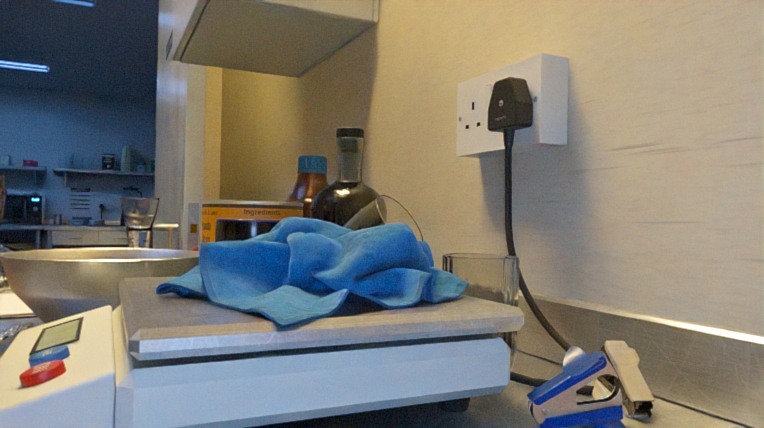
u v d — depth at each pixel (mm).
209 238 840
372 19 964
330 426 361
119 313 480
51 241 5760
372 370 348
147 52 4735
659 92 473
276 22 978
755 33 404
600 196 527
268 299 353
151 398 295
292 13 933
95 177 6465
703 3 440
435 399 374
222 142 2265
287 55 1175
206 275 392
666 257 464
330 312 340
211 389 308
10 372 345
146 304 373
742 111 411
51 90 6277
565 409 367
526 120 557
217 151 2298
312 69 1282
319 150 1228
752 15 406
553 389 364
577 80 556
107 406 295
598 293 527
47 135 6262
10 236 6119
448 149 764
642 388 391
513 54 645
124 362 325
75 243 5839
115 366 313
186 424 302
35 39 4446
